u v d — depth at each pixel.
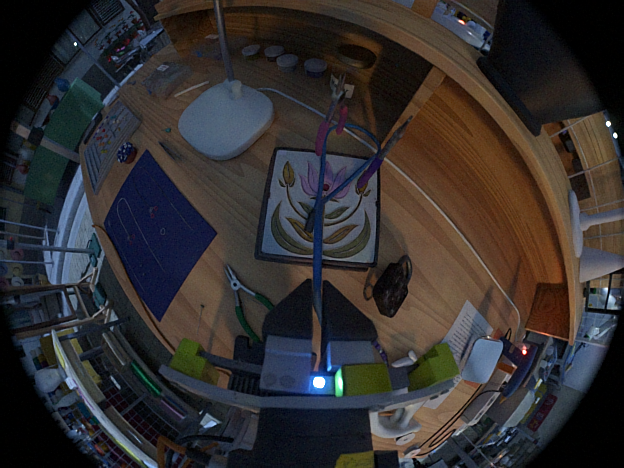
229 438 0.085
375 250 0.234
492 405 0.188
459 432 0.279
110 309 0.860
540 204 0.168
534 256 0.241
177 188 0.262
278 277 0.251
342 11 0.089
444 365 0.064
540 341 0.698
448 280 0.256
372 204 0.242
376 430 0.158
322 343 0.098
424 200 0.271
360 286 0.253
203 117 0.250
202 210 0.259
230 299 0.245
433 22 0.096
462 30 0.535
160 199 0.256
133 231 0.248
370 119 0.286
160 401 0.657
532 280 0.260
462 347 0.240
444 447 0.739
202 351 0.077
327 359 0.078
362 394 0.052
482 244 0.266
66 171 0.901
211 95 0.257
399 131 0.135
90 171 0.256
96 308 0.801
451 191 0.275
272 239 0.232
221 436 0.084
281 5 0.100
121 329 0.871
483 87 0.077
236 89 0.233
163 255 0.246
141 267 0.241
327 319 0.096
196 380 0.055
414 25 0.086
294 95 0.289
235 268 0.251
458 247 0.264
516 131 0.077
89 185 0.258
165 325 0.234
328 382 0.067
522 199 0.208
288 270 0.253
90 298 0.856
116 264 0.241
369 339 0.082
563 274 0.149
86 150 0.265
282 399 0.051
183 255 0.247
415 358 0.215
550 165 0.075
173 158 0.269
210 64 0.304
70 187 0.878
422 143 0.285
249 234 0.257
